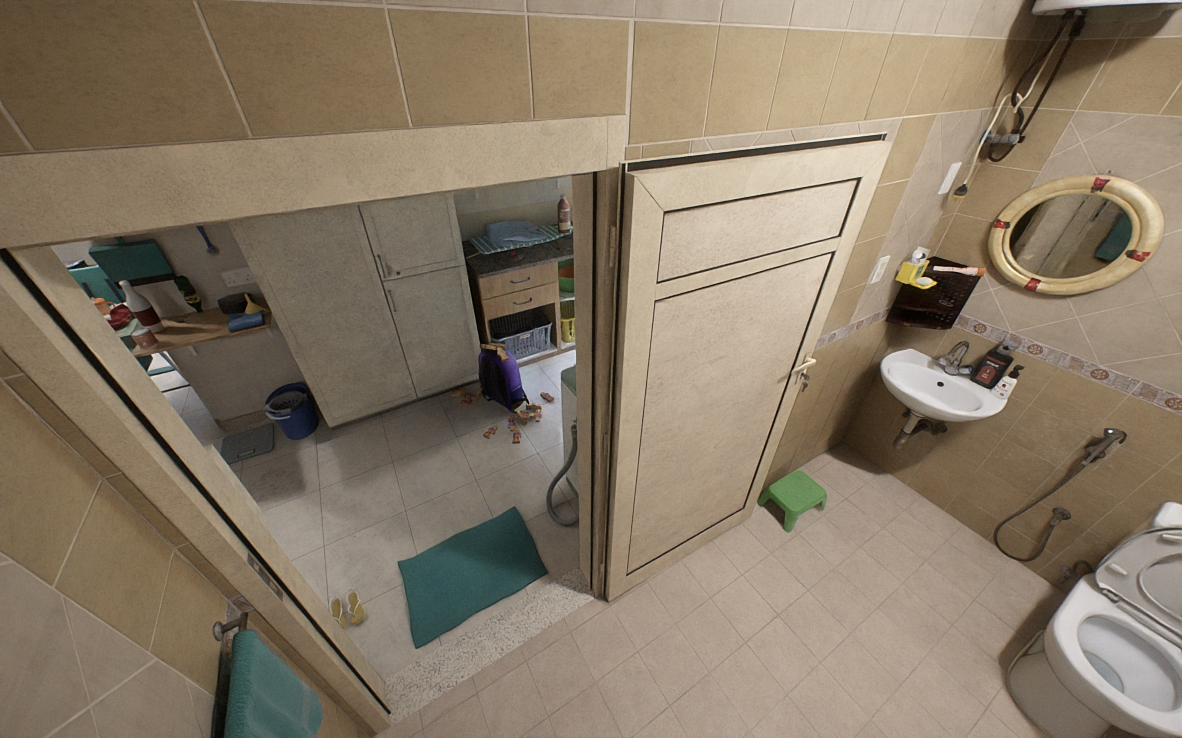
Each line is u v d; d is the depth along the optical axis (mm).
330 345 2460
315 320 2351
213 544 835
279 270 2145
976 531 2178
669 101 870
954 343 2020
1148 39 1329
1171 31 1291
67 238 530
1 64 445
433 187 719
